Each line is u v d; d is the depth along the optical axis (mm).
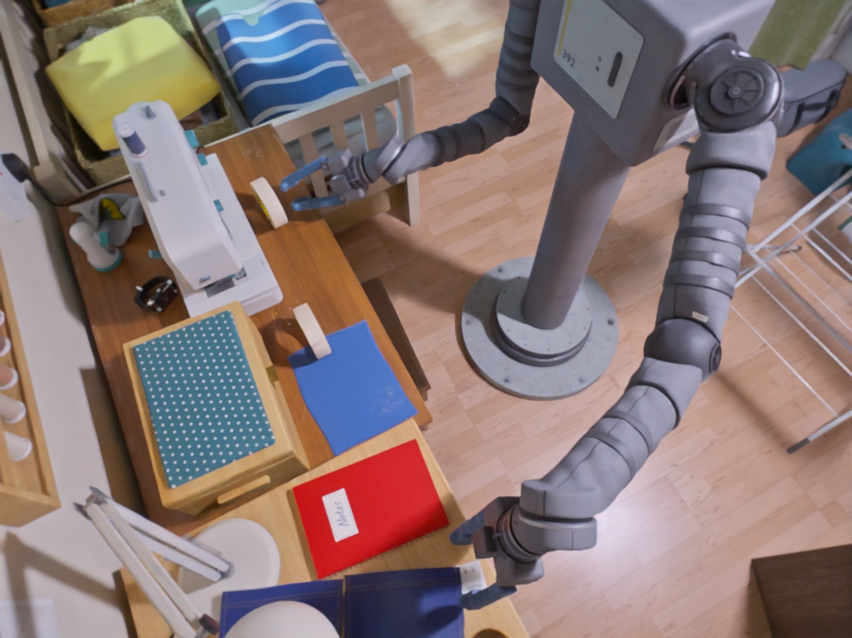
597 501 619
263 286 1185
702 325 801
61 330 1130
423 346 2012
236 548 862
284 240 1324
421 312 2070
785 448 1842
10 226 1126
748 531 1735
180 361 1006
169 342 1022
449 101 2520
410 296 2099
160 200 1033
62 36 1761
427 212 2262
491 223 2236
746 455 1834
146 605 852
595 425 713
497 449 1852
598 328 1982
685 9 807
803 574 1458
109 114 1458
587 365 1924
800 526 1739
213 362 1005
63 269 1295
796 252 2162
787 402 1909
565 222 1376
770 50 1766
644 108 920
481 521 779
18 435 762
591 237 1415
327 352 1142
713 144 806
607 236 2203
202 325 1036
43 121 1484
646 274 2128
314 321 1108
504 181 2324
